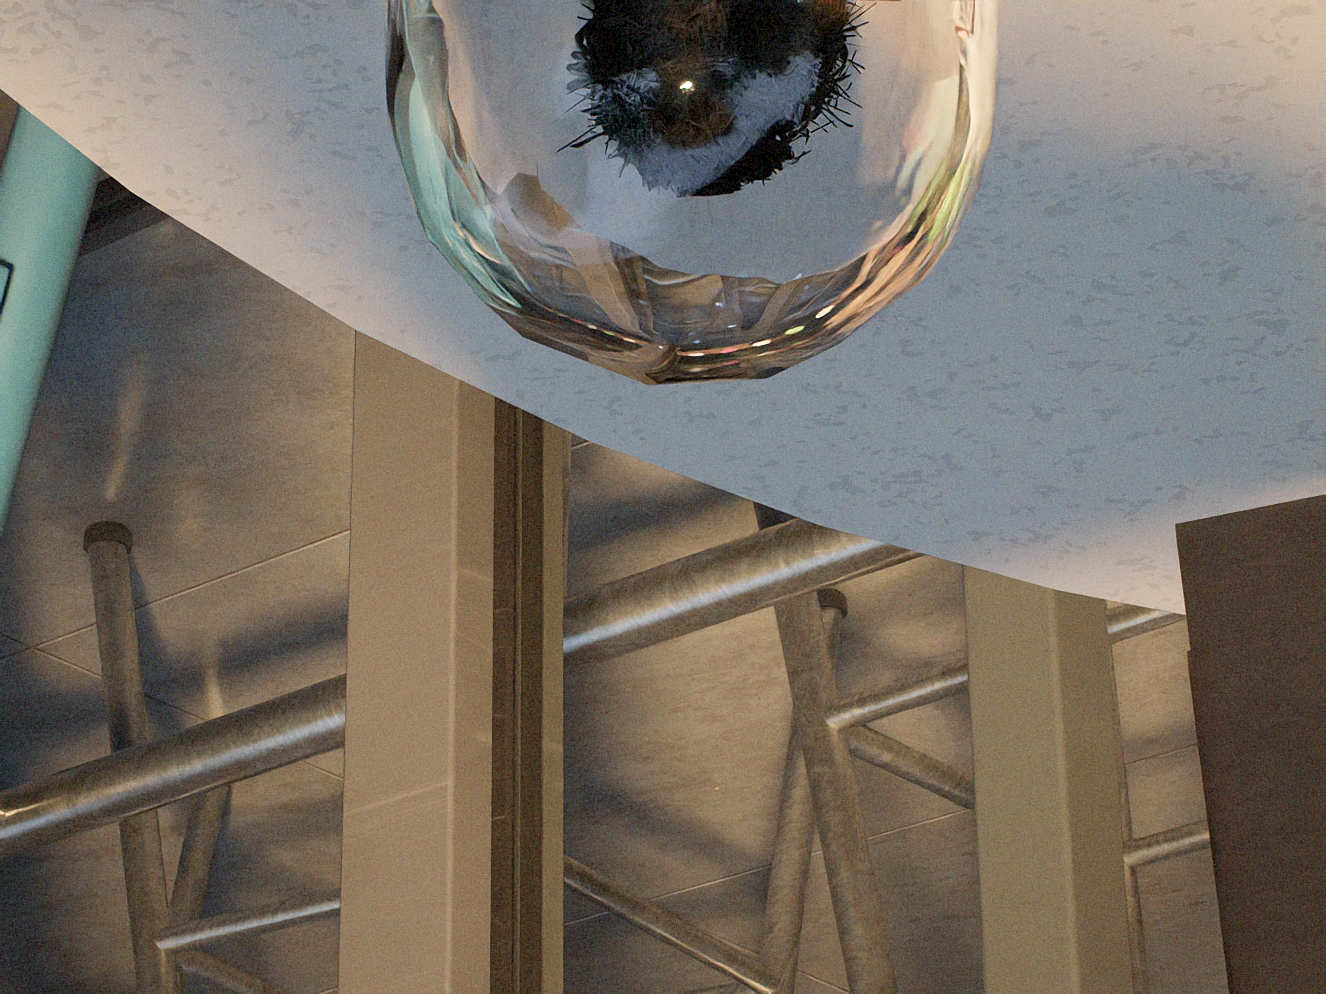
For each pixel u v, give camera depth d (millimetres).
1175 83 394
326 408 2055
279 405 2051
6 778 2529
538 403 456
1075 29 384
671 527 2195
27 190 696
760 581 1594
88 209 704
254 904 2755
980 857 1362
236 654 2350
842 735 1803
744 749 2502
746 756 2513
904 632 2335
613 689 2408
